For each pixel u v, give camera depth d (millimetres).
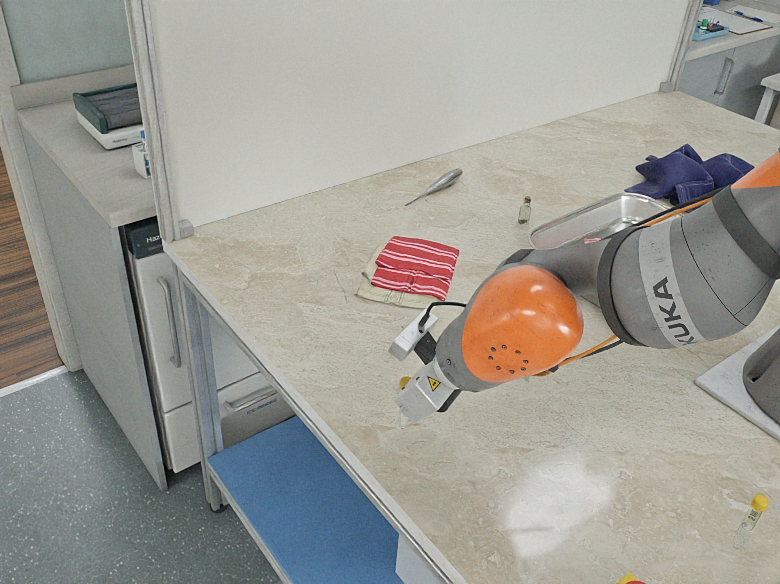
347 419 1139
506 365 883
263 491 1787
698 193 1760
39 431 2208
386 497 1039
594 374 1253
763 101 2808
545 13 1875
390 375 1224
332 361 1244
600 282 800
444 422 1144
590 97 2168
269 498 1771
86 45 1947
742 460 1114
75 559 1874
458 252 1532
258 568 1881
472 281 1455
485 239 1584
